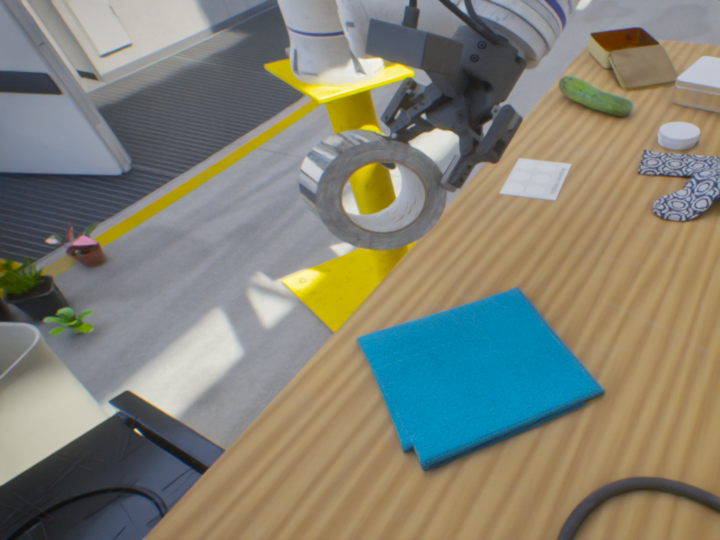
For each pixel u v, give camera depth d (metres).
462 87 0.599
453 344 0.741
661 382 0.709
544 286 0.833
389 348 0.736
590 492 0.610
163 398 1.763
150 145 2.806
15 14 2.125
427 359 0.724
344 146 0.557
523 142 1.126
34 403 1.311
